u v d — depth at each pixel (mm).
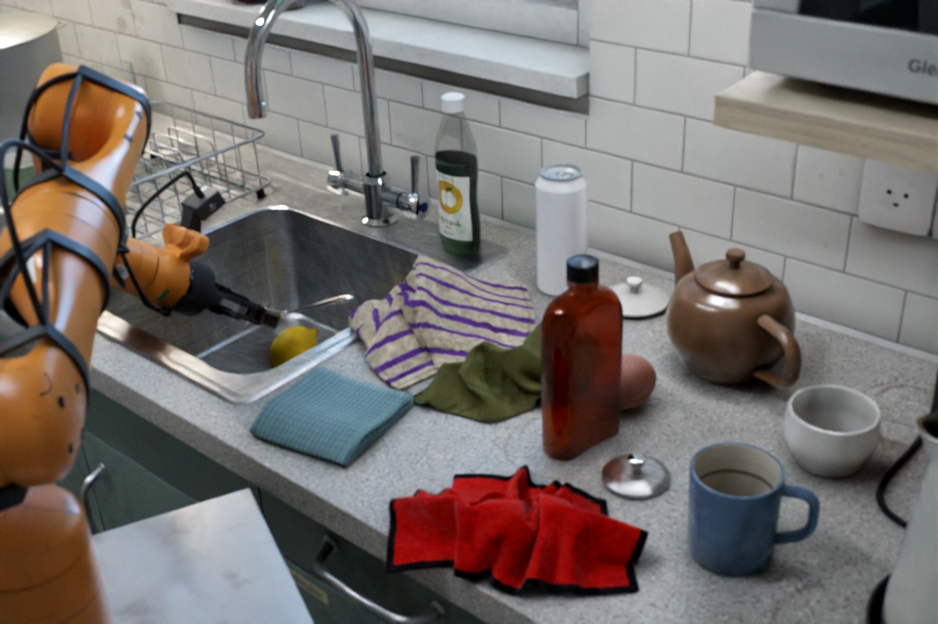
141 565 1059
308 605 1298
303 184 1804
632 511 1054
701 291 1207
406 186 1756
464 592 991
